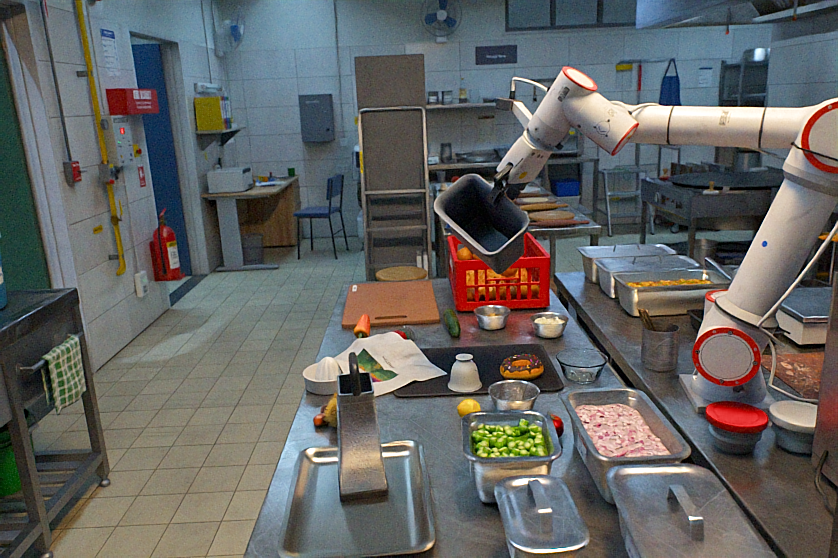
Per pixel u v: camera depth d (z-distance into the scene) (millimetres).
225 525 2490
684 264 2163
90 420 2699
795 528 1011
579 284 2342
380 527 1051
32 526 2262
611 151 1304
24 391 2251
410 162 4417
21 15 3465
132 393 3694
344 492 1122
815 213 1123
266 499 1145
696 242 5204
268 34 7147
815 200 1115
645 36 7213
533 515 909
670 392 1480
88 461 2667
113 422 3358
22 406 2213
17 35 3490
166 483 2788
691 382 1455
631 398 1273
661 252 2335
